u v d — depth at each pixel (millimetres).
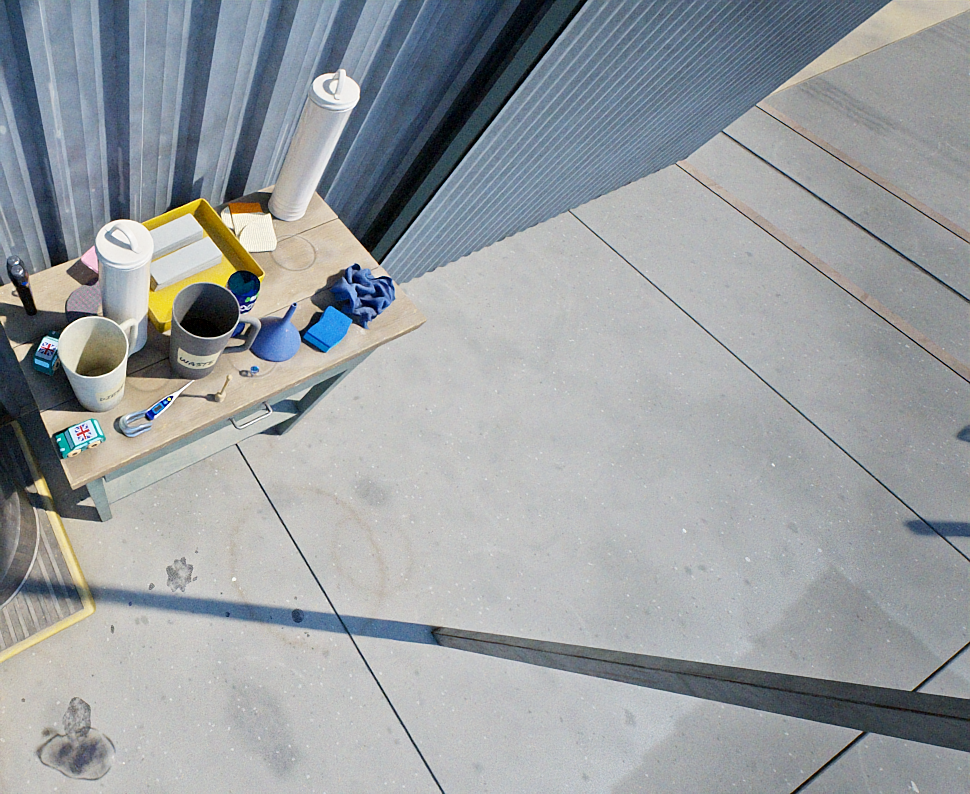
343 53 997
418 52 1130
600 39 1091
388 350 1979
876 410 1868
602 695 1469
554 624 1552
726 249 2205
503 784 1377
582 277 2137
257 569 1621
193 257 1051
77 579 1478
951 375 1933
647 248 2207
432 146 1540
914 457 1789
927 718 582
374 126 1305
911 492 1733
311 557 1637
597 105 1398
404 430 1831
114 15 746
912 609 1571
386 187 1633
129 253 717
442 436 1821
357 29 955
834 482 1749
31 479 1582
